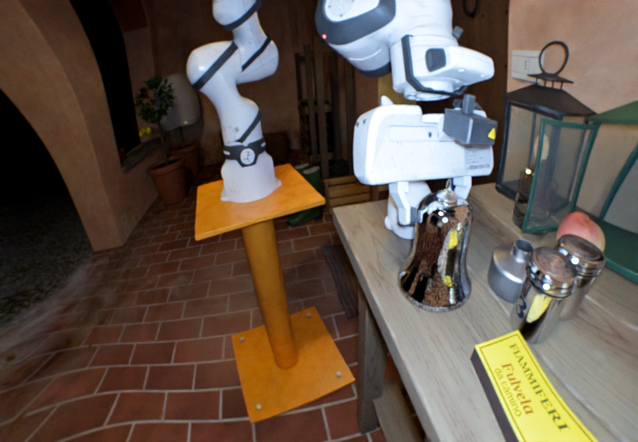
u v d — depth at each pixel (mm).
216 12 503
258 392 974
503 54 974
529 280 233
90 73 1550
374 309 345
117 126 10409
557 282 199
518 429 155
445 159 303
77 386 901
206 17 2868
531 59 552
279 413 901
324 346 1163
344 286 1495
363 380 663
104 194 1758
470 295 318
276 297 904
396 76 291
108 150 1817
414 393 237
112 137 1881
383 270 381
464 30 1187
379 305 327
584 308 261
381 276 371
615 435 163
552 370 209
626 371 196
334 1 274
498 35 964
